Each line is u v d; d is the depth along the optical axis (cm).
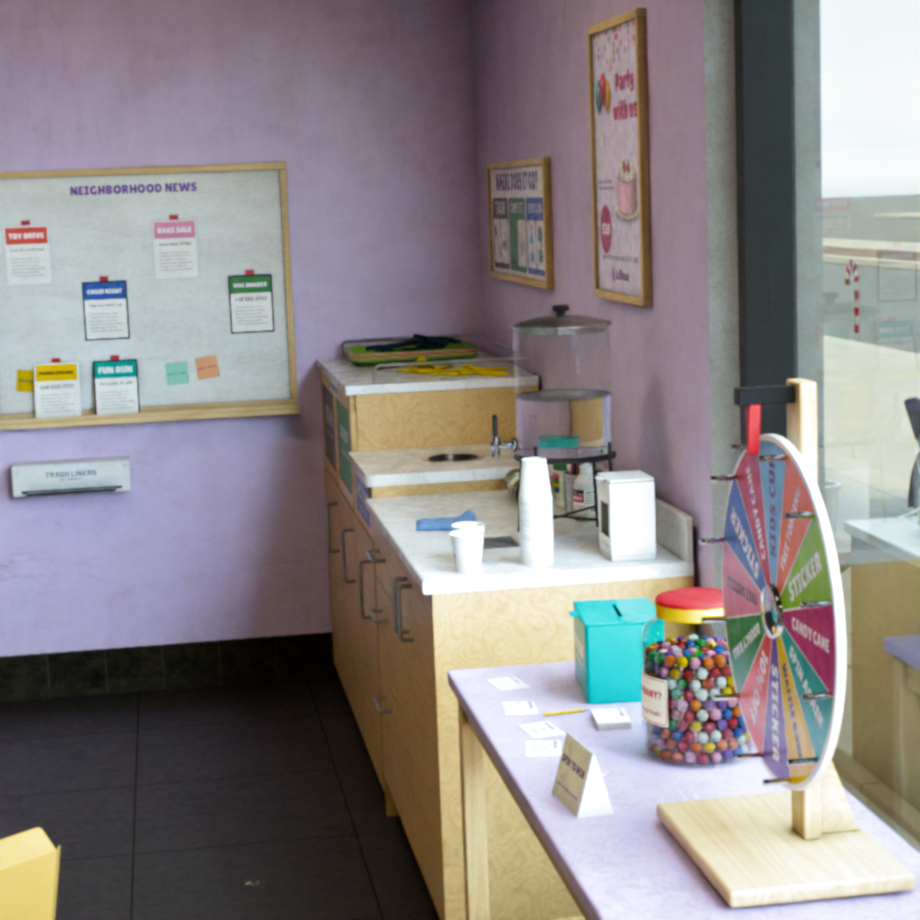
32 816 532.7
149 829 517.9
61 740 607.4
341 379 578.1
